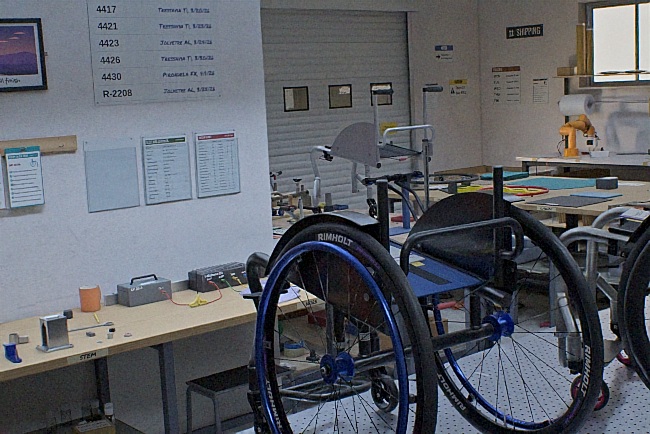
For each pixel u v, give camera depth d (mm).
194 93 4024
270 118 8715
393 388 2391
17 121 3528
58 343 3122
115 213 3829
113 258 3840
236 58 4156
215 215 4151
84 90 3696
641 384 2546
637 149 9211
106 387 3799
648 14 9078
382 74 9608
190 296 3849
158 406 4037
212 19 4053
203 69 4044
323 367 1841
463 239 2104
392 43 9670
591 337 1879
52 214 3651
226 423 4223
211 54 4064
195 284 3936
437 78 10188
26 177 3543
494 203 1966
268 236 4353
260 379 2035
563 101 9515
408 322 1652
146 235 3932
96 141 3744
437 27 10124
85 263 3759
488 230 2034
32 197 3565
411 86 9817
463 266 2115
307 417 2424
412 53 9789
